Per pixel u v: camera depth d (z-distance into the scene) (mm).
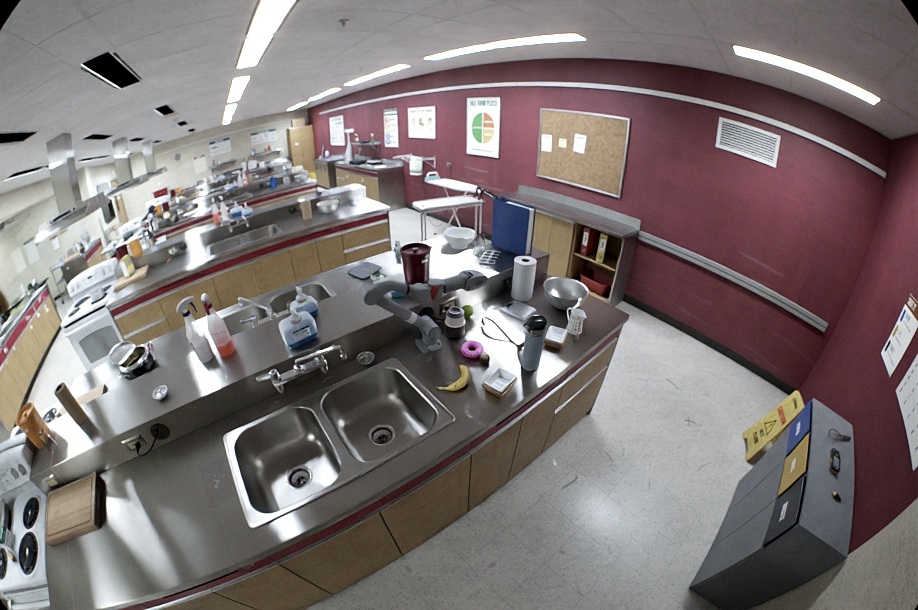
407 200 6672
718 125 2053
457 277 1429
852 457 715
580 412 2075
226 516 766
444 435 1130
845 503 557
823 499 634
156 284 2200
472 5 1528
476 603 1239
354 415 1404
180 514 718
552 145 3616
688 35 1279
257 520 782
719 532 1324
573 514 1656
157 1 501
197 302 2587
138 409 894
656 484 1751
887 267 860
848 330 1366
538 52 2821
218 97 3322
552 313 1788
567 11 1465
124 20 465
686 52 1628
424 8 1573
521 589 1296
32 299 2054
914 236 509
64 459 563
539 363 1391
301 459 1198
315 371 1344
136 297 2096
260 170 7255
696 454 1892
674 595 1102
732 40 1047
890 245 827
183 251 2732
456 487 1331
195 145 7792
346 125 7757
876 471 476
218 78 2296
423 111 5184
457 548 1512
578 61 2834
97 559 414
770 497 986
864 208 1145
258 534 743
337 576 1080
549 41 2323
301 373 1207
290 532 773
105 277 2151
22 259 2676
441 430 1149
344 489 927
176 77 1668
